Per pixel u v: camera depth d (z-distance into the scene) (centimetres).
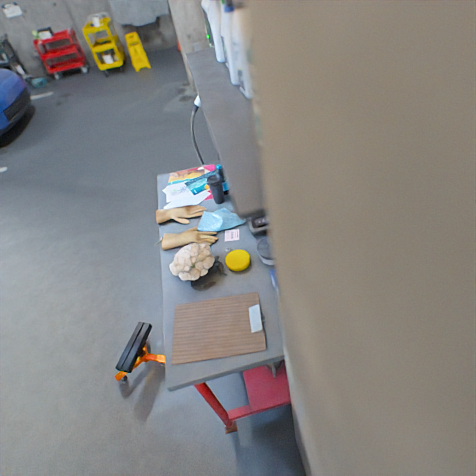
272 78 22.1
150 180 339.8
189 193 162.8
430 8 7.3
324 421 41.6
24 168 407.7
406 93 8.9
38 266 272.0
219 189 146.1
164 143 394.7
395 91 9.3
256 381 157.0
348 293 18.4
